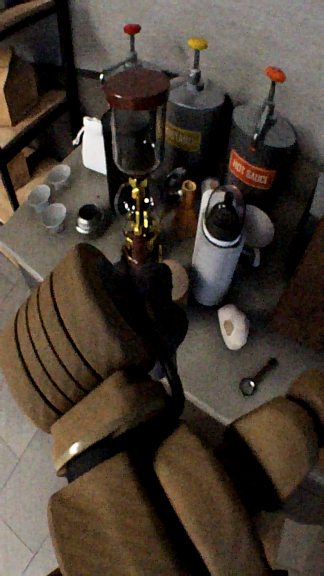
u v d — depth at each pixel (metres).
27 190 1.208
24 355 0.131
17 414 1.310
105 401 0.124
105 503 0.096
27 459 1.214
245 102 0.662
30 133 0.856
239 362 0.523
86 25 0.717
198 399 0.492
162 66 0.718
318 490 0.540
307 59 0.479
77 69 0.874
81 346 0.126
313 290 0.429
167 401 0.130
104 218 0.625
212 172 0.746
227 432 0.135
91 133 0.635
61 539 0.086
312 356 0.529
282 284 0.600
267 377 0.511
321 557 0.983
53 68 0.921
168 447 0.114
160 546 0.083
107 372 0.131
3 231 0.642
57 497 0.106
